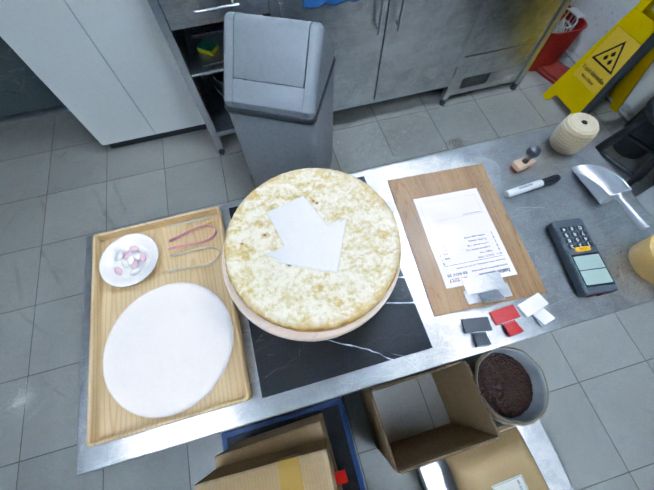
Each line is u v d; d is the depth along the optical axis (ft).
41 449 4.196
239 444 3.181
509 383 3.742
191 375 1.811
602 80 5.706
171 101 5.556
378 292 1.528
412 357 1.869
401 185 2.356
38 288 5.118
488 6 4.963
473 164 2.436
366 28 4.658
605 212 2.245
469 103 6.631
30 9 3.960
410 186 2.351
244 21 3.430
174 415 1.747
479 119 6.444
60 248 5.406
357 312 1.491
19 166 6.147
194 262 2.119
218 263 2.114
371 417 3.817
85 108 5.258
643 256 1.998
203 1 3.851
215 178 5.952
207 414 1.764
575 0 6.752
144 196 5.813
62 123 6.592
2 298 5.059
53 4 3.977
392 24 4.710
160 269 2.103
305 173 1.823
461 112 6.531
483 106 6.589
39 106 6.627
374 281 1.551
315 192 1.769
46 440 4.238
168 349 1.873
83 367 1.877
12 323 4.891
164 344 1.882
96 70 4.787
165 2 3.758
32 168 6.121
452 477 3.781
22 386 4.518
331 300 1.516
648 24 5.039
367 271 1.573
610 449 4.090
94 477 4.059
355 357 1.864
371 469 4.045
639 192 5.670
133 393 1.772
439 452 3.136
